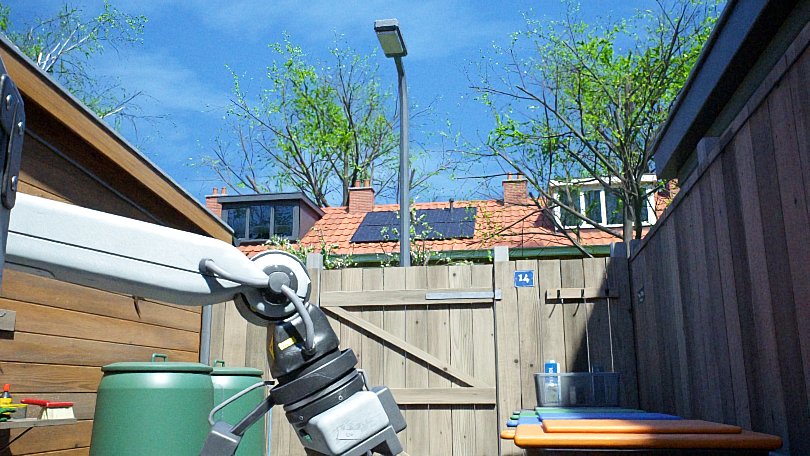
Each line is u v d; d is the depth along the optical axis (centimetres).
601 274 424.6
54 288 316.1
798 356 168.4
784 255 174.6
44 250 47.1
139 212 389.9
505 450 411.3
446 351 432.4
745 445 154.4
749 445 154.3
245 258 51.5
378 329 440.1
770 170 181.6
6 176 28.4
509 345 424.3
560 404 357.5
